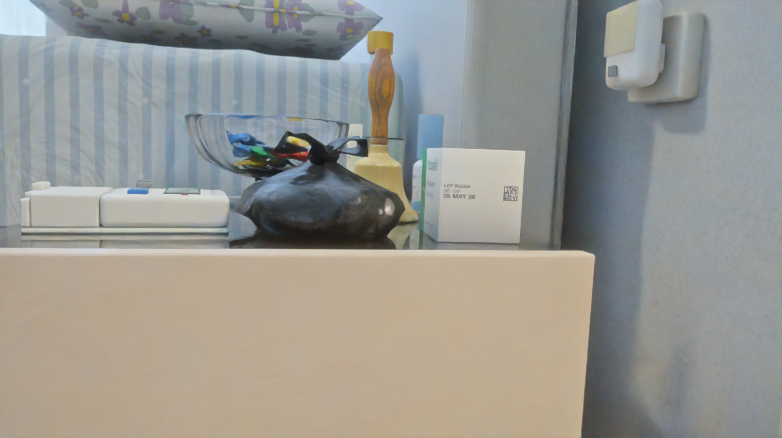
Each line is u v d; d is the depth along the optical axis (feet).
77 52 2.437
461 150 1.388
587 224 2.536
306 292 1.168
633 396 2.210
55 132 2.452
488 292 1.256
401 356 1.228
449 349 1.250
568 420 1.336
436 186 1.428
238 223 1.604
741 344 1.725
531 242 1.469
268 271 1.146
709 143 1.860
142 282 1.096
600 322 2.429
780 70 1.611
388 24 3.522
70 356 1.083
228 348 1.146
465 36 2.219
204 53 2.587
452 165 1.389
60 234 1.284
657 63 1.906
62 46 2.436
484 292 1.254
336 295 1.182
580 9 2.619
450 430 1.272
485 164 1.399
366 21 2.829
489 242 1.421
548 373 1.310
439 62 2.519
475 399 1.277
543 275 1.280
